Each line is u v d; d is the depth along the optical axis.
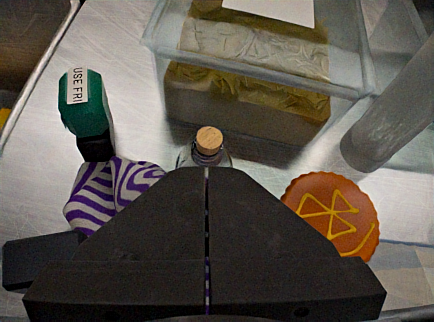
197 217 0.093
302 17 0.236
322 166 0.299
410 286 0.255
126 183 0.207
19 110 0.282
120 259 0.065
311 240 0.083
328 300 0.054
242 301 0.053
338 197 0.276
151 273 0.060
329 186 0.280
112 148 0.254
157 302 0.052
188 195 0.107
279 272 0.061
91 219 0.224
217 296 0.054
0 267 0.215
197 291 0.055
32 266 0.151
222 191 0.110
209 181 0.118
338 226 0.263
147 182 0.181
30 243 0.156
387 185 0.301
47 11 0.388
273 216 0.095
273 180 0.284
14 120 0.276
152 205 0.100
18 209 0.238
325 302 0.054
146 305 0.052
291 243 0.082
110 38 0.336
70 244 0.160
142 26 0.352
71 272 0.058
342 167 0.302
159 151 0.281
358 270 0.061
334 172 0.298
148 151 0.279
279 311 0.054
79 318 0.053
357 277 0.059
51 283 0.055
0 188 0.243
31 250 0.155
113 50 0.329
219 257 0.075
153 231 0.085
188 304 0.052
